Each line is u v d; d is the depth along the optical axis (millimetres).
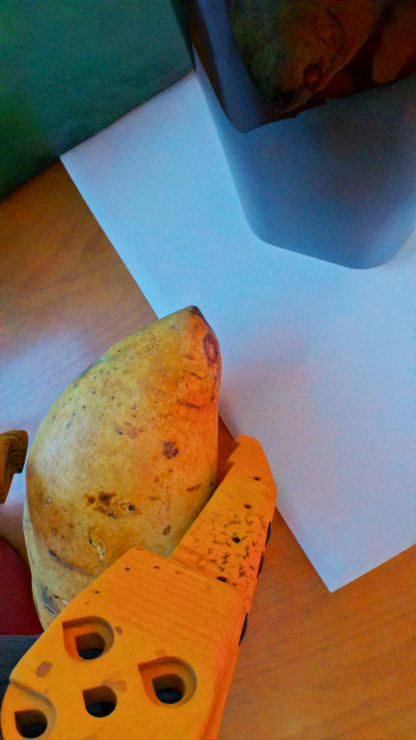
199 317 100
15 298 157
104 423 87
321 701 112
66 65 114
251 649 119
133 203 148
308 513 120
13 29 93
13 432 104
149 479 87
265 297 132
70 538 86
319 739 110
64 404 93
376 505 116
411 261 123
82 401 90
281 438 125
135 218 147
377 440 118
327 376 124
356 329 124
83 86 126
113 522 86
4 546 140
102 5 100
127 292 145
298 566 120
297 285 130
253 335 131
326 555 118
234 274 136
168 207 145
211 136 144
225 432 130
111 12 104
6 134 127
